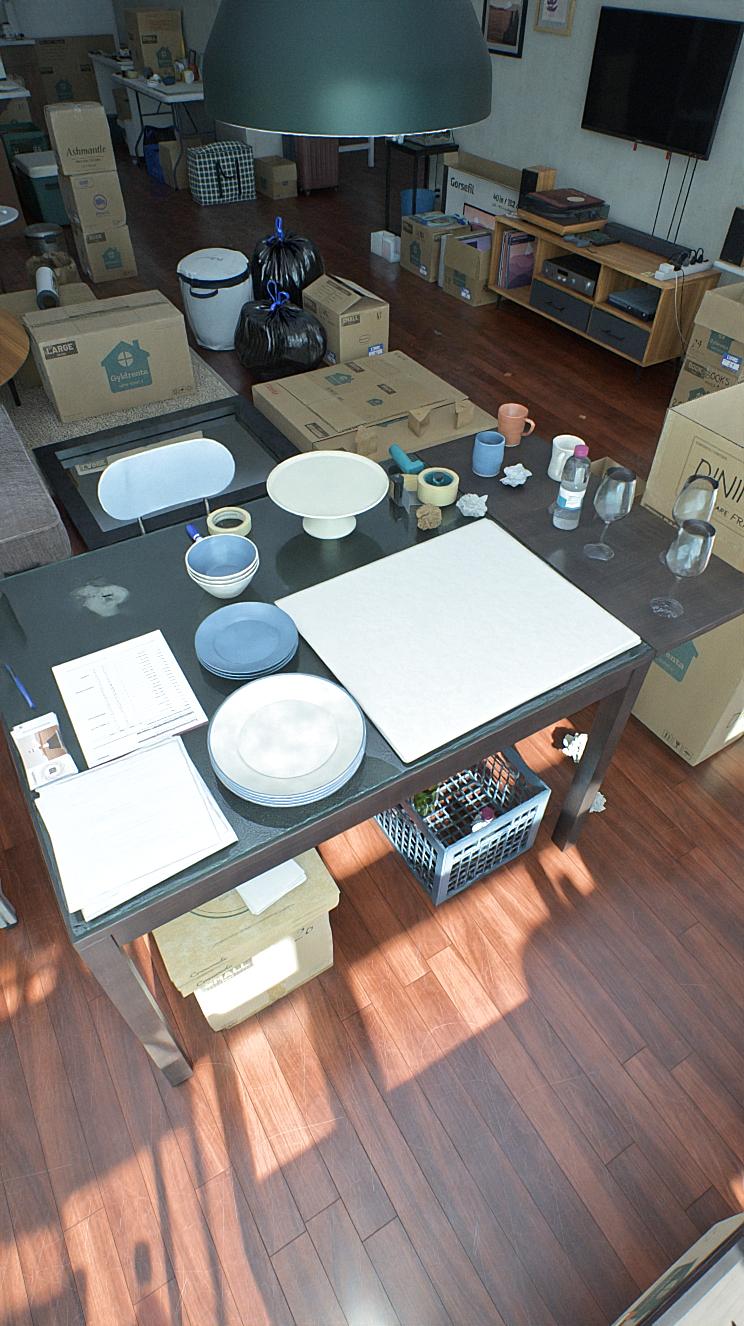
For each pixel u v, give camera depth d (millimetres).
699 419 1892
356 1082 1596
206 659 1371
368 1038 1659
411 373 3803
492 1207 1441
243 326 3874
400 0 783
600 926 1849
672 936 1832
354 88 799
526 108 4485
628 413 3773
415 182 5053
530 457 1979
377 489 1650
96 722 1306
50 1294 1341
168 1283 1355
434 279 5101
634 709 2324
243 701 1292
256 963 1520
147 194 6663
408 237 5128
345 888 1915
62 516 3081
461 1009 1705
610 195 4205
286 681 1323
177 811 1155
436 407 3542
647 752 2237
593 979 1756
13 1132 1522
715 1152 1509
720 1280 1102
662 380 4050
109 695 1351
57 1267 1369
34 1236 1401
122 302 3669
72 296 3953
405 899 1896
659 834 2037
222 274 3965
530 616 1501
